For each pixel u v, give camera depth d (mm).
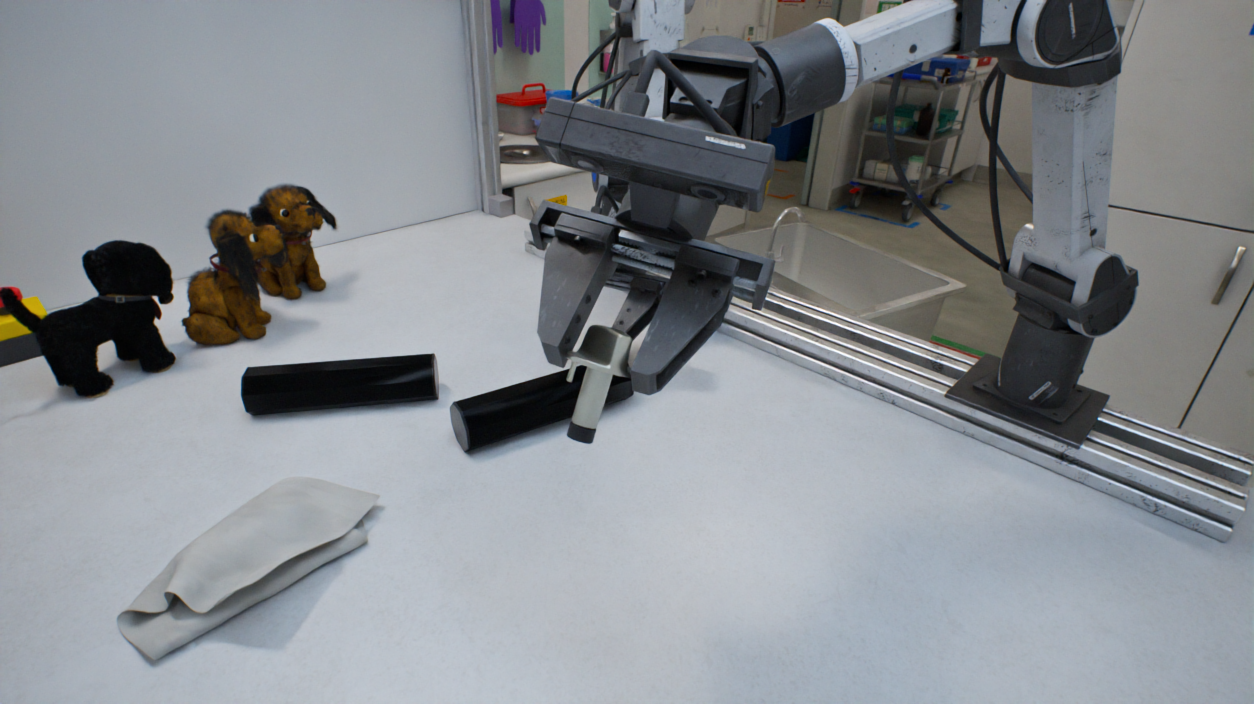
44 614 490
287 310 949
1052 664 475
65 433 683
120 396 745
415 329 907
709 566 548
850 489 637
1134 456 633
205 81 970
